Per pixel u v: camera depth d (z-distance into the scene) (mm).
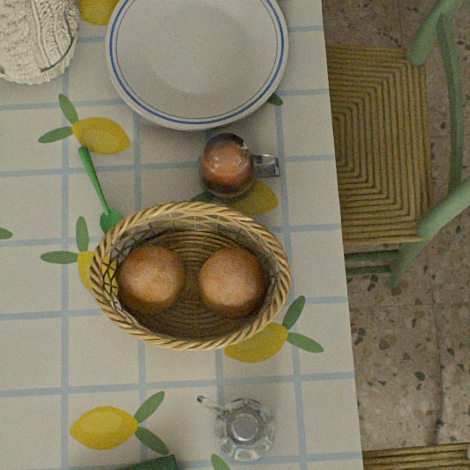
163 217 1135
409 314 1859
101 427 1061
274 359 1082
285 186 1146
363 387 1817
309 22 1213
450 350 1837
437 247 1900
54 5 1052
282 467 1046
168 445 1054
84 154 1144
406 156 1486
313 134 1166
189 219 1134
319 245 1123
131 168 1154
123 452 1052
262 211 1136
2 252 1123
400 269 1682
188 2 1206
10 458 1051
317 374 1077
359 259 1610
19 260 1120
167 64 1181
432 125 1980
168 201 1141
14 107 1180
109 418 1064
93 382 1076
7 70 1129
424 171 1480
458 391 1813
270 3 1189
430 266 1888
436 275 1883
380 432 1791
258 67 1171
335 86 1519
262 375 1077
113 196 1144
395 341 1843
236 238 1114
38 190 1147
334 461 1048
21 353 1087
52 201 1142
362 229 1450
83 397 1071
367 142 1490
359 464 1047
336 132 1495
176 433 1058
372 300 1868
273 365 1080
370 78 1523
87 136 1167
